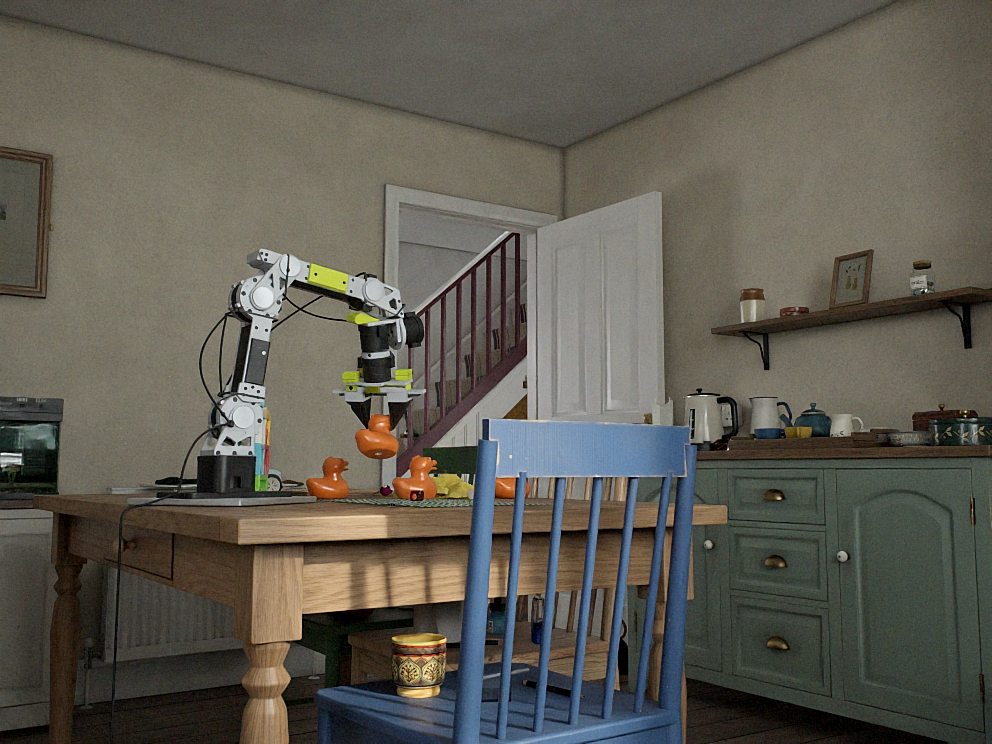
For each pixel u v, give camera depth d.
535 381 4.739
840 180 3.519
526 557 1.582
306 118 4.113
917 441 2.841
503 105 4.313
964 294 2.925
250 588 1.304
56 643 2.382
